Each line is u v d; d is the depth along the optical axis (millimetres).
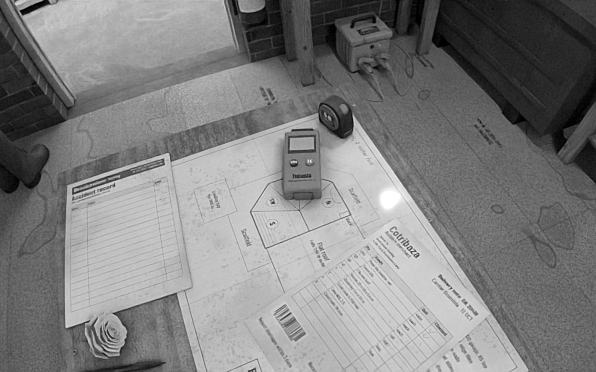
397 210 609
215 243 582
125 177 656
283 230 593
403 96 1929
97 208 621
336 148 684
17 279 1407
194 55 2174
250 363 485
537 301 1325
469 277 544
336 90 773
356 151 679
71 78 2126
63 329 510
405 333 501
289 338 501
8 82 1588
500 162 1679
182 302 531
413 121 1829
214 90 1989
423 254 564
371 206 614
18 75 1590
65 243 585
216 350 494
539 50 1472
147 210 616
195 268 560
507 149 1722
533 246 1447
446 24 1994
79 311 522
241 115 738
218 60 2134
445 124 1814
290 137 654
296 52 2072
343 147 685
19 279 1407
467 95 1929
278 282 545
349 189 633
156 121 1873
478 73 2029
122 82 2060
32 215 1578
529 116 1675
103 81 2088
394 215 604
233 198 628
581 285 1351
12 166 1518
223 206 620
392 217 602
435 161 1688
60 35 2428
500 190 1595
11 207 1606
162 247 577
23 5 2614
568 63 1360
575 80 1360
